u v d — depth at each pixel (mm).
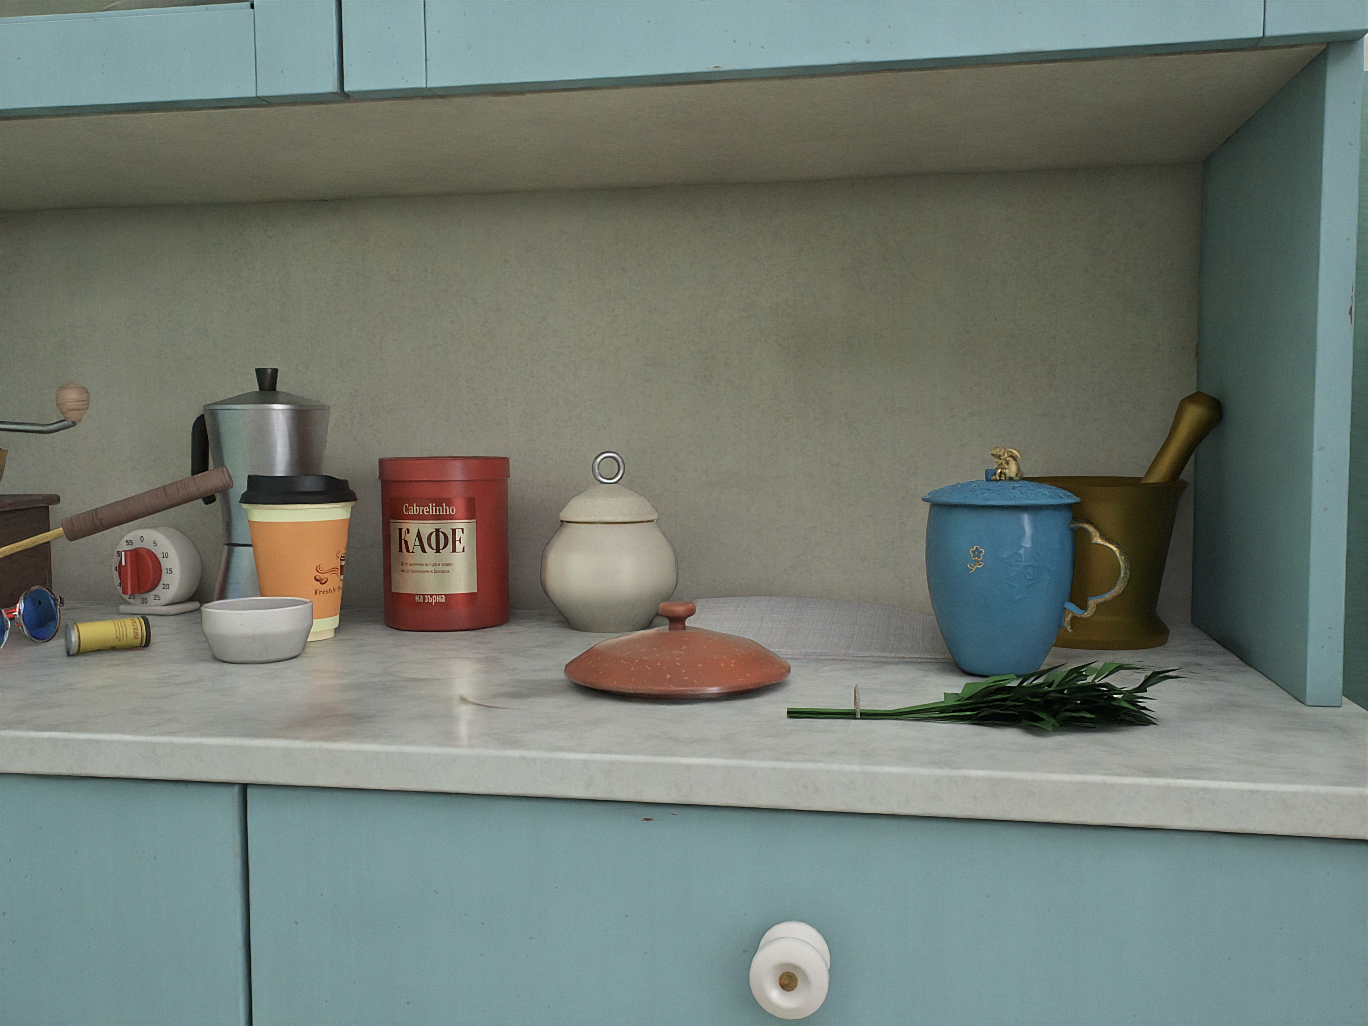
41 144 858
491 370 1048
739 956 590
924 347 983
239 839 635
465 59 718
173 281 1094
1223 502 863
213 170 943
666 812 592
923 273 979
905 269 981
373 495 1075
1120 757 577
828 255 991
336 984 629
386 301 1061
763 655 731
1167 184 943
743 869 587
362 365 1068
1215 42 650
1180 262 945
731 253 1005
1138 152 900
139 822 642
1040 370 968
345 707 689
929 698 703
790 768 570
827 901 581
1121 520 840
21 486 1135
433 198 1047
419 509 934
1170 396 953
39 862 654
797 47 684
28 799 653
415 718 662
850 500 1002
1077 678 668
